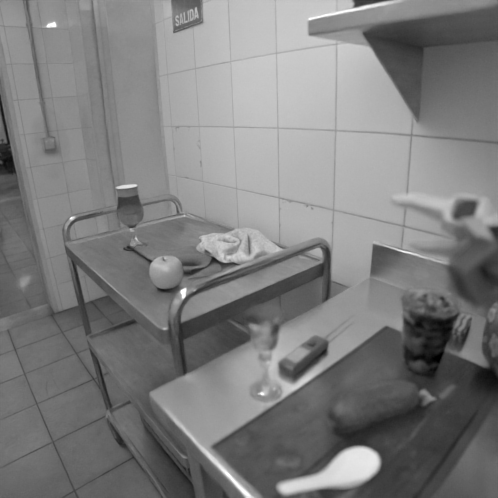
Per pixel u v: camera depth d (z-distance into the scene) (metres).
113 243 1.200
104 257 1.087
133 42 2.425
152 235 1.261
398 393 0.489
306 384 0.577
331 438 0.475
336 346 0.670
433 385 0.556
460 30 0.524
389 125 0.804
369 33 0.568
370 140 0.851
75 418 1.641
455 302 0.565
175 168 1.556
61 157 2.330
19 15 1.954
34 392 1.799
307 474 0.426
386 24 0.500
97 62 2.082
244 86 1.116
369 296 0.838
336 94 0.884
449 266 0.305
